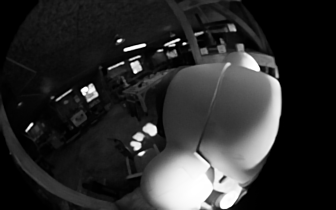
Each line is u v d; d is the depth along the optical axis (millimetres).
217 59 535
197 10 864
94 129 3875
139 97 2877
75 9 322
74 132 3978
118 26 1131
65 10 249
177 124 78
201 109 52
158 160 81
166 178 55
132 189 967
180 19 550
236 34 349
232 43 485
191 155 58
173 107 85
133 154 1873
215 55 530
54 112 3697
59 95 3849
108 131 3250
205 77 56
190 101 63
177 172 55
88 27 752
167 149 90
